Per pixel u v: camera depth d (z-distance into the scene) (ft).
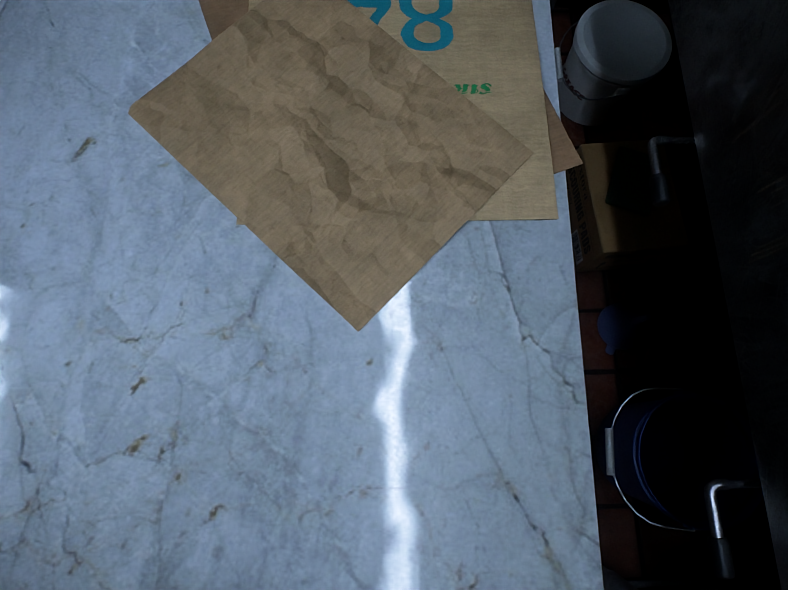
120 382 1.069
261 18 1.307
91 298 1.112
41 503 1.002
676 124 4.126
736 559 3.290
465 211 1.194
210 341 1.099
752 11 1.618
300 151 1.214
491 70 1.302
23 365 1.069
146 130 1.220
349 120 1.242
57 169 1.188
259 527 1.008
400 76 1.281
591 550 1.024
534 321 1.143
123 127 1.223
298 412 1.069
